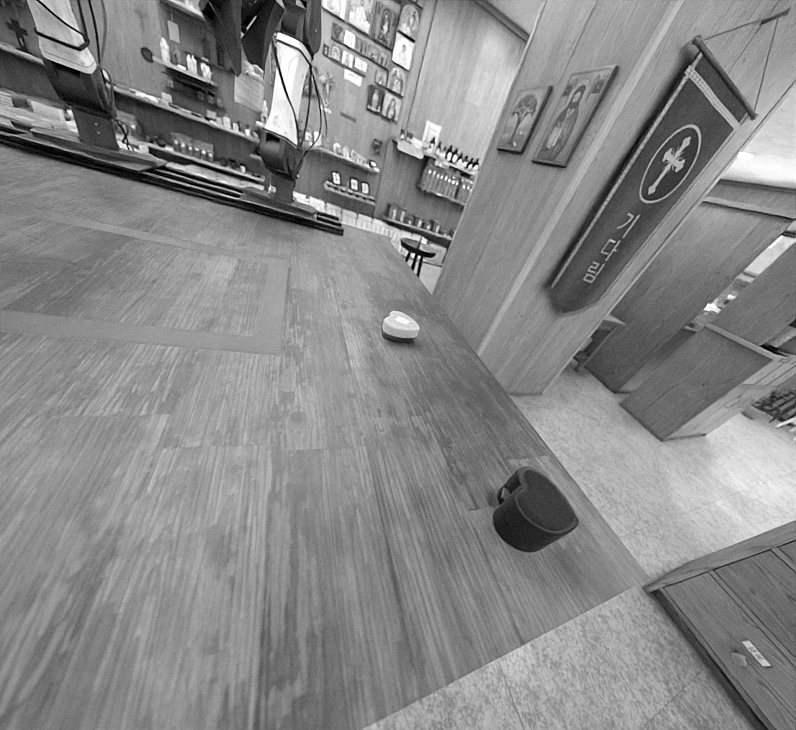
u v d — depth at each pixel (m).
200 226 0.551
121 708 0.119
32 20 2.259
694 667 1.011
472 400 0.389
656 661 0.987
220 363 0.291
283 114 0.672
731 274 2.089
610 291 1.692
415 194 3.966
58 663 0.122
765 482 2.334
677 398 2.225
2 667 0.117
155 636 0.137
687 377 2.176
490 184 1.682
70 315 0.275
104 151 0.622
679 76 1.025
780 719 0.852
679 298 2.360
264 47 0.474
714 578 1.000
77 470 0.179
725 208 2.137
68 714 0.114
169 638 0.138
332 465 0.242
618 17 1.044
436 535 0.224
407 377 0.381
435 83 3.257
